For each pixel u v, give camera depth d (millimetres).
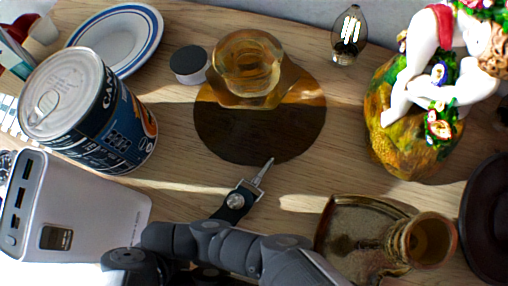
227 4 367
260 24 340
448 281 227
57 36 387
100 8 392
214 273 159
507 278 198
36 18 504
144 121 277
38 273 1104
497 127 254
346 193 258
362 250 247
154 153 302
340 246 250
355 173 273
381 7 272
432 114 184
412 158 233
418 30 159
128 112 246
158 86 327
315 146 285
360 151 279
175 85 325
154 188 290
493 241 223
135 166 293
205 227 153
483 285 217
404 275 227
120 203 228
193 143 300
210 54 333
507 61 104
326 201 268
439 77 172
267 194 276
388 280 237
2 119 320
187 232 150
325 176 275
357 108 293
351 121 289
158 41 323
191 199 282
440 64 171
